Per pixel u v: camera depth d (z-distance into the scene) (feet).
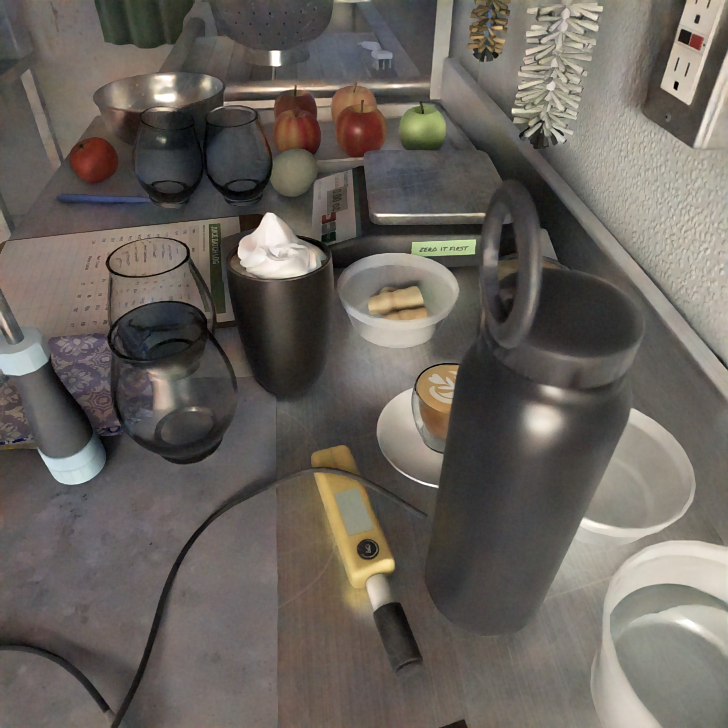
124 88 2.989
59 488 1.356
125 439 1.473
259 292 1.342
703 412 1.309
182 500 1.336
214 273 2.042
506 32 2.457
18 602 1.144
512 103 2.600
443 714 1.008
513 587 0.969
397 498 1.299
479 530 0.893
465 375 0.799
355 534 1.200
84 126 6.728
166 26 5.966
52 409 1.216
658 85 1.254
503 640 1.107
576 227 1.873
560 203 1.977
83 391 1.548
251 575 1.199
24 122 6.609
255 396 1.595
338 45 4.504
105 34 5.967
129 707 1.003
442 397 1.347
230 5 3.647
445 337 1.805
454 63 3.257
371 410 1.567
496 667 1.069
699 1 1.087
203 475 1.391
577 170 2.036
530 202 0.597
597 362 0.660
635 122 1.654
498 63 2.735
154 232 2.261
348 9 5.965
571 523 0.866
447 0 3.304
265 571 1.206
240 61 4.137
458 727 0.973
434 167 2.238
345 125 2.693
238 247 1.401
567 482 0.773
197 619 1.127
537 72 1.917
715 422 1.270
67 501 1.329
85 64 6.285
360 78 3.587
